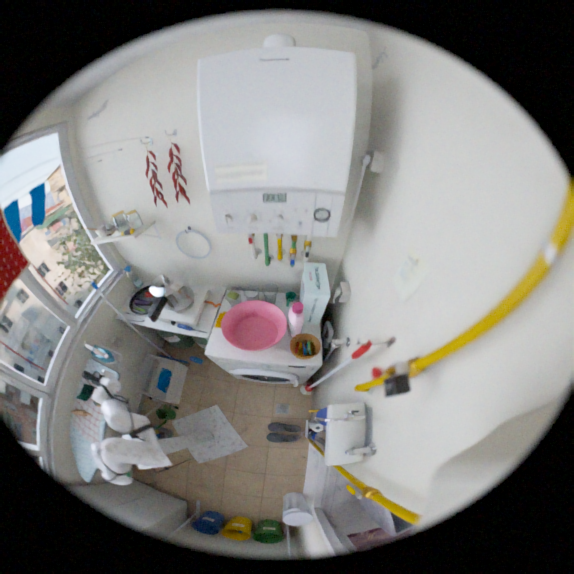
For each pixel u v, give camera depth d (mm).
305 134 308
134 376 1135
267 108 250
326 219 517
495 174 80
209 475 671
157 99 274
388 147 351
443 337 226
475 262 166
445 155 164
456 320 202
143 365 1241
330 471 738
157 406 1085
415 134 213
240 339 911
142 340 1343
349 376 649
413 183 298
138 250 1026
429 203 261
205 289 1170
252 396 1339
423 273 307
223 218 522
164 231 901
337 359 862
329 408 441
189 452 836
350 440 337
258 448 954
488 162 80
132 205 743
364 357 553
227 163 382
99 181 568
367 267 622
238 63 116
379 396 383
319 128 289
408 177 310
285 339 919
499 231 110
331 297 1175
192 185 683
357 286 717
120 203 720
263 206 501
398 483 105
